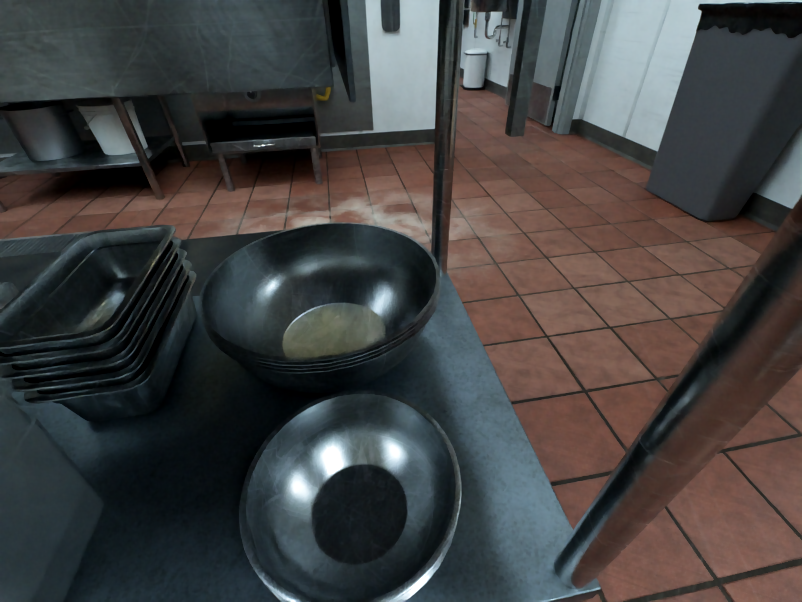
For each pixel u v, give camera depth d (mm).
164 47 215
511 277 1361
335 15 271
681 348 1069
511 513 497
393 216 1772
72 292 635
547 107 2911
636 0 2153
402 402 505
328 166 2343
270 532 428
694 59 1577
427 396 648
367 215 1785
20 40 203
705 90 1552
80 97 223
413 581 348
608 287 1303
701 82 1563
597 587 433
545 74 2884
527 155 2440
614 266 1406
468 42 4709
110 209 1891
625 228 1638
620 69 2334
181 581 445
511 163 2328
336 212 1817
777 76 1296
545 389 965
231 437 593
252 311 729
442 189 786
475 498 513
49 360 508
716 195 1584
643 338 1104
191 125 2346
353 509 482
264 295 763
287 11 215
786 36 1251
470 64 4157
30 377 521
